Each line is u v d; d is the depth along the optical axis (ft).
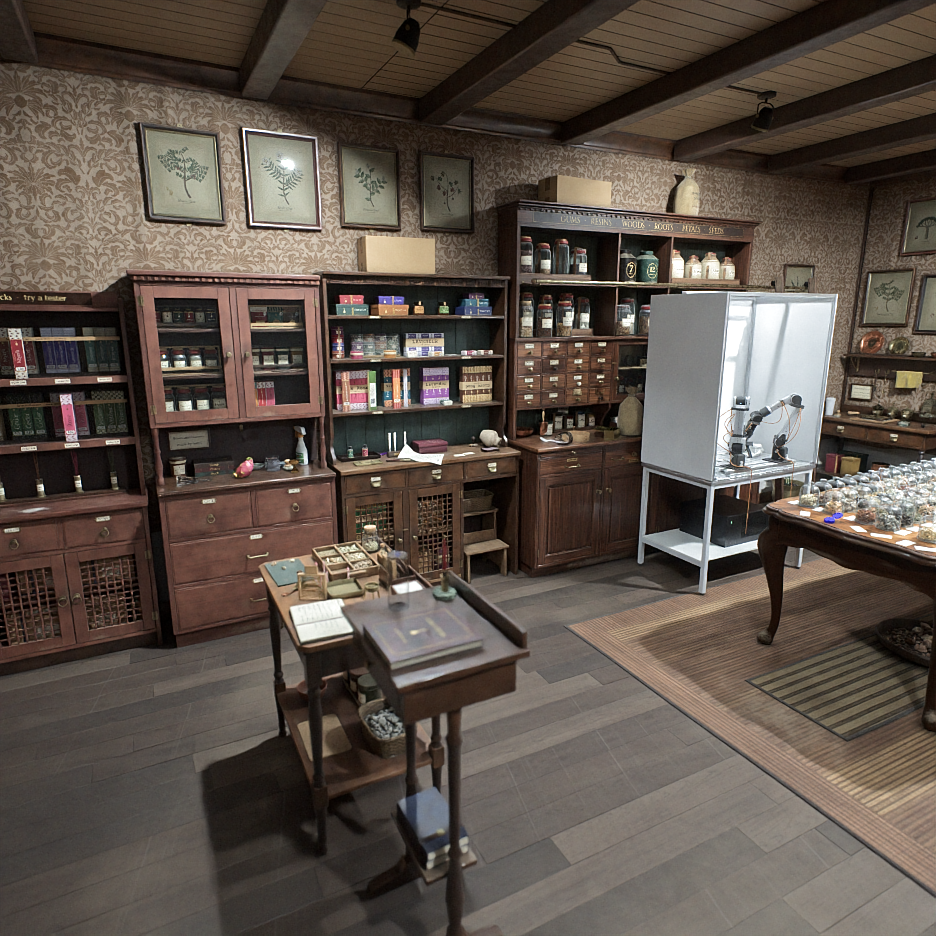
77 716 9.193
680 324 12.714
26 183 9.912
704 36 9.501
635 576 14.041
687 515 14.522
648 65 10.574
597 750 8.439
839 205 18.499
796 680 10.011
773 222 17.408
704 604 12.648
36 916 6.173
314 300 11.321
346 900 6.300
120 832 7.141
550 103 12.420
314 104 11.491
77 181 10.186
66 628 10.431
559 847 6.912
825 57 10.319
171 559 10.654
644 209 15.359
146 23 9.100
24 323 10.182
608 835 7.071
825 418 19.325
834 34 8.529
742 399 12.645
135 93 10.318
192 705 9.429
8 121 9.679
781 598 10.873
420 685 4.676
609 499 14.329
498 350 13.758
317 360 11.561
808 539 10.082
